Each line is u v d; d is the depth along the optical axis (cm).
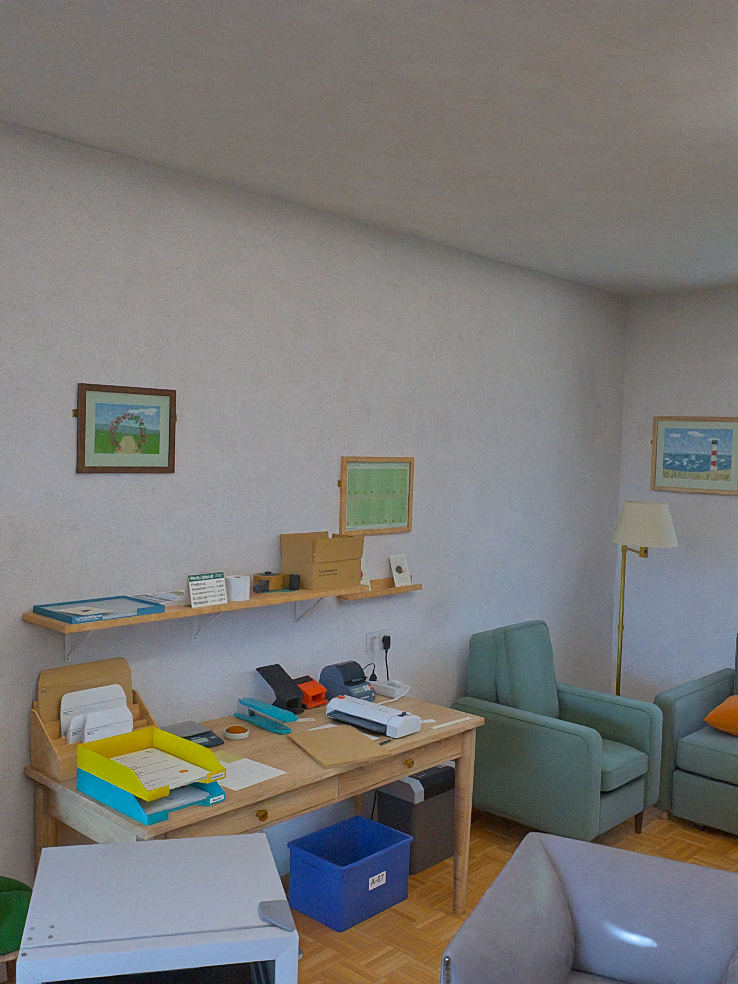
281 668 354.5
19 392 279.3
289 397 358.2
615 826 438.3
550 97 238.7
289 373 357.6
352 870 337.8
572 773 383.4
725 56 210.6
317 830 382.5
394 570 405.3
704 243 400.7
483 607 458.9
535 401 482.4
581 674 532.4
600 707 435.8
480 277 442.4
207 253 326.5
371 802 406.0
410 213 364.5
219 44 212.8
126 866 195.0
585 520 526.1
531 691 428.3
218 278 330.6
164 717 324.1
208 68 226.9
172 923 172.9
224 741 313.0
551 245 414.4
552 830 390.9
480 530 453.5
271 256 347.8
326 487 375.4
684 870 232.1
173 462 318.8
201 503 330.6
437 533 429.2
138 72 230.8
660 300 534.2
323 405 371.7
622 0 185.8
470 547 448.4
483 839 419.2
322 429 372.0
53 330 286.1
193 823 257.2
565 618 516.1
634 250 419.3
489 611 462.8
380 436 397.2
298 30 204.2
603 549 543.0
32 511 284.4
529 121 256.9
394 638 411.2
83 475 296.3
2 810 282.6
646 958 222.5
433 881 377.6
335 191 335.7
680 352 526.6
